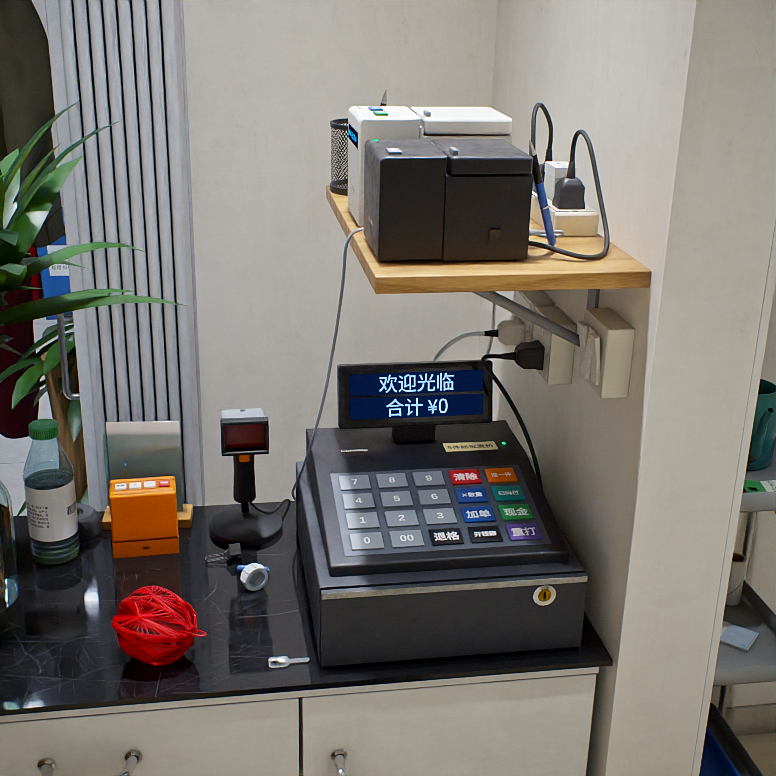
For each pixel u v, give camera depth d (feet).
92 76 5.146
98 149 5.283
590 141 4.299
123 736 4.280
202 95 5.879
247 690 4.249
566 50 4.853
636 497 4.231
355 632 4.330
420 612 4.345
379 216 3.923
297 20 5.819
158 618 4.270
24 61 7.383
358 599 4.276
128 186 5.383
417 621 4.358
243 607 4.778
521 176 3.951
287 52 5.869
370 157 4.072
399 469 4.892
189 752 4.358
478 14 5.958
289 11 5.796
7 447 13.152
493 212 3.981
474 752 4.591
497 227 4.004
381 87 6.015
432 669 4.395
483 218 3.983
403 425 5.058
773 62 3.683
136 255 5.325
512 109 5.739
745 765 7.681
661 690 4.589
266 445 5.025
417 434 5.123
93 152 5.117
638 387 4.169
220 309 6.325
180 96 5.505
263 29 5.807
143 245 5.318
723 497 4.288
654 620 4.451
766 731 8.584
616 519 4.454
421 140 4.207
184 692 4.222
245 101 5.926
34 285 18.033
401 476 4.832
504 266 4.001
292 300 6.375
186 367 5.570
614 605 4.515
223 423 4.948
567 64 4.846
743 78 3.686
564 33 4.872
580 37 4.668
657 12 3.872
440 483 4.804
